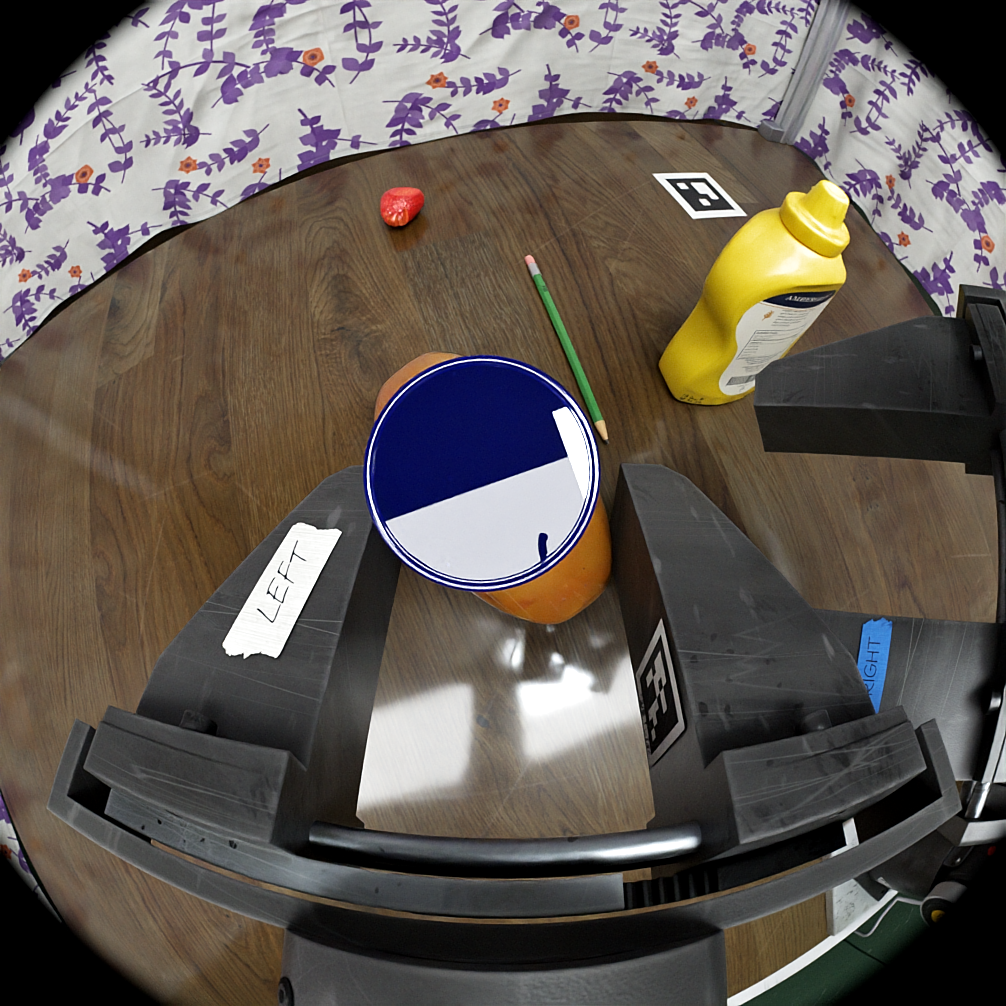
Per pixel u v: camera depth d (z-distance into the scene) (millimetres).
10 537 287
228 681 62
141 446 314
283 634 70
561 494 78
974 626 57
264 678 63
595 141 426
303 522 92
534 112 426
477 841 50
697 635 69
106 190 292
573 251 367
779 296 202
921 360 83
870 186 392
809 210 165
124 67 163
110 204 311
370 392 325
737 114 458
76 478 306
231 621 72
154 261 379
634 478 103
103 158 254
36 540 288
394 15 252
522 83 377
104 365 340
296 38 247
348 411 321
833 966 395
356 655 78
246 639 68
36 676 251
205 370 333
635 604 93
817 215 163
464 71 343
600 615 283
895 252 403
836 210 154
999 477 70
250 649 67
